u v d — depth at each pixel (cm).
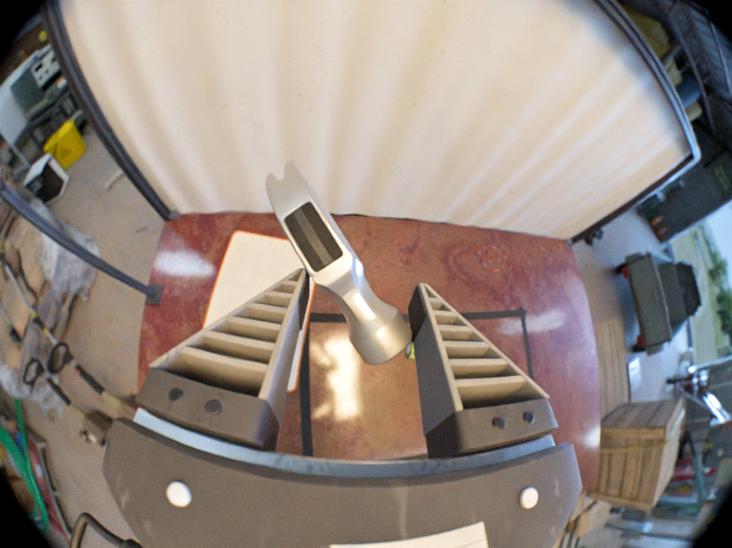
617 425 81.6
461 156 54.2
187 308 56.0
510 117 41.3
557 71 28.1
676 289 164.5
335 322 64.1
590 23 16.0
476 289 77.0
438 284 74.6
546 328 77.7
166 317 53.4
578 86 29.7
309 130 45.3
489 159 54.2
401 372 62.5
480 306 74.9
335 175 60.1
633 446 62.8
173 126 36.0
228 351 7.0
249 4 18.9
